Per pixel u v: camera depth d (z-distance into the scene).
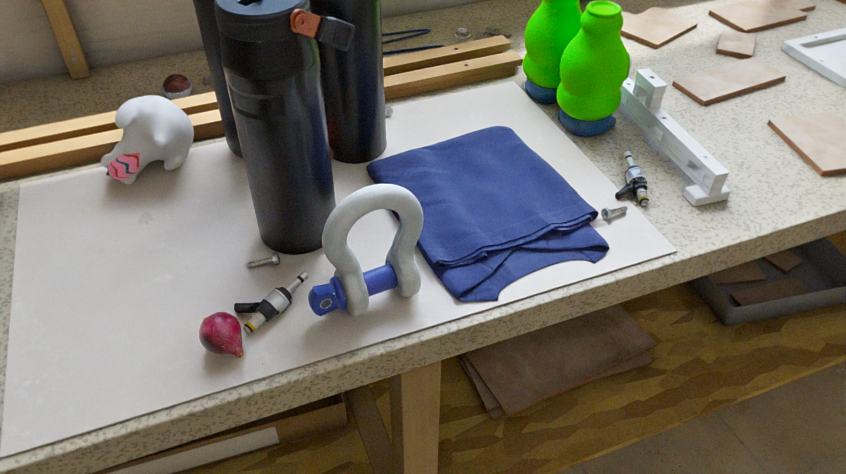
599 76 0.751
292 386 0.561
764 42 0.996
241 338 0.570
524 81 0.914
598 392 1.195
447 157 0.765
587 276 0.642
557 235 0.677
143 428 0.526
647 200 0.718
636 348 1.239
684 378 1.217
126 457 0.540
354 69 0.691
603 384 1.207
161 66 0.945
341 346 0.581
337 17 0.651
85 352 0.576
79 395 0.544
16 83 0.911
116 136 0.783
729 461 1.346
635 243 0.675
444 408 1.171
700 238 0.684
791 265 1.411
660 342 1.277
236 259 0.659
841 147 0.786
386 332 0.592
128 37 0.943
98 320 0.602
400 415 0.717
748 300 1.339
